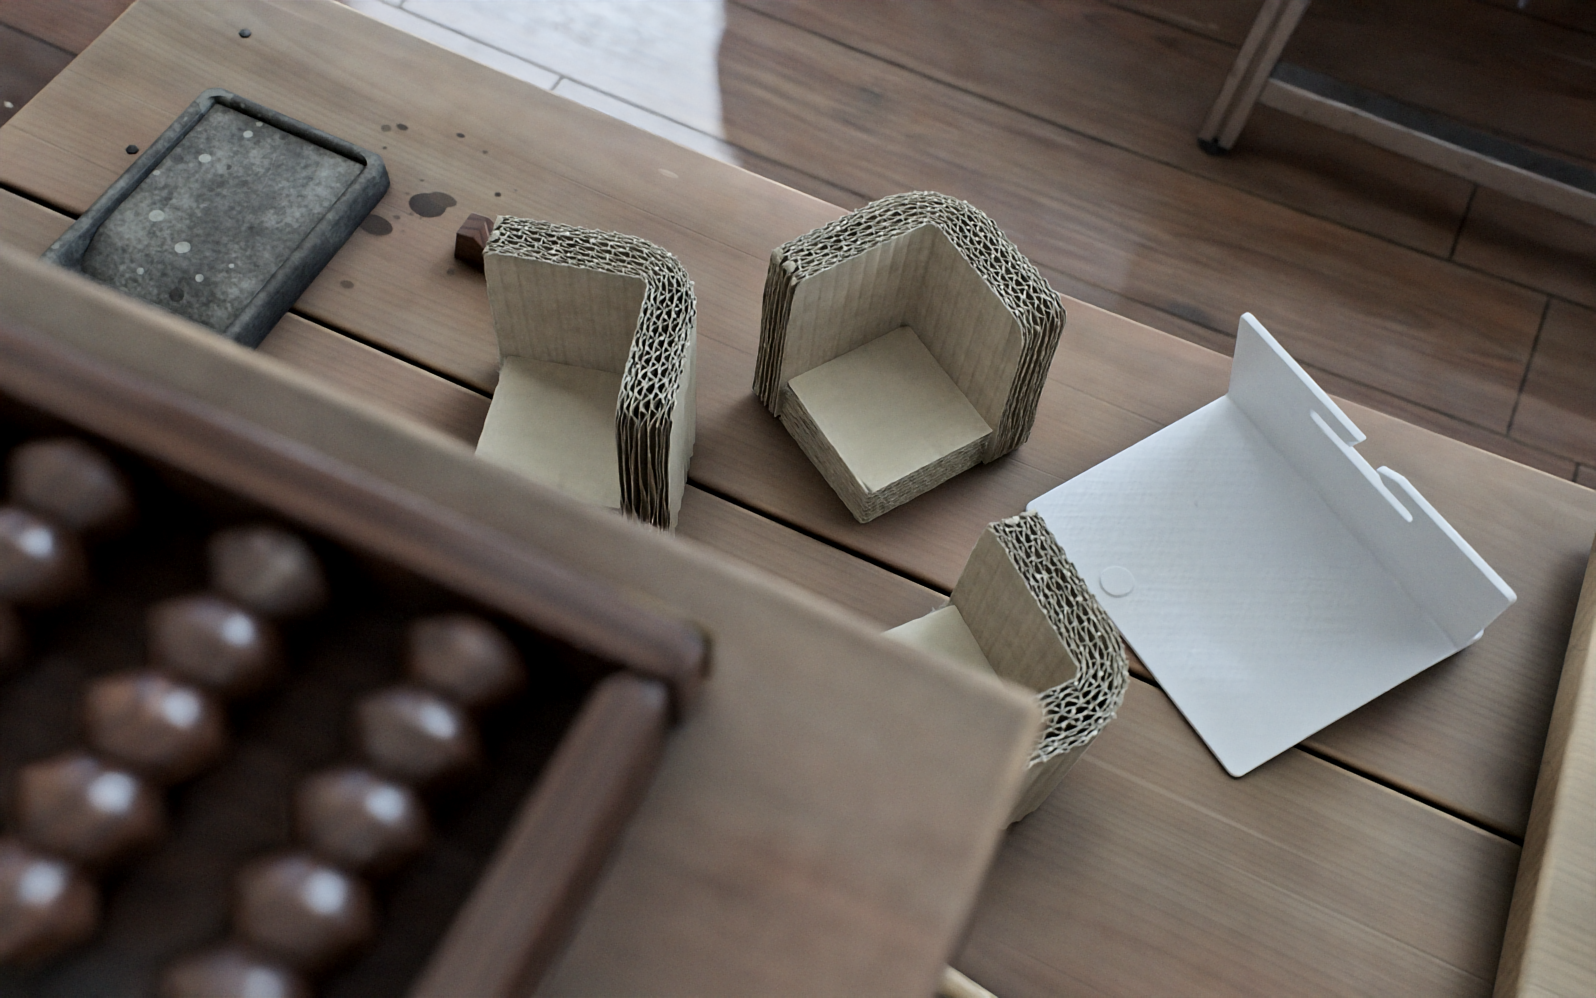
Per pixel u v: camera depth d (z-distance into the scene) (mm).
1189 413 709
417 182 751
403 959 192
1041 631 536
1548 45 1889
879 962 197
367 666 211
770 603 222
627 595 196
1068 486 677
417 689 191
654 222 748
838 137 1759
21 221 722
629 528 227
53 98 761
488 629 195
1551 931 561
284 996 173
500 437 642
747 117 1765
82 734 190
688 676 193
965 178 1738
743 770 209
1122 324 733
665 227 747
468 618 196
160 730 184
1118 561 660
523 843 177
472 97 781
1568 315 1682
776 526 665
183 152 728
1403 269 1704
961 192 1727
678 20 1836
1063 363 719
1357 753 628
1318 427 609
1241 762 618
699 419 691
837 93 1793
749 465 680
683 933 197
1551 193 1606
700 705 213
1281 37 1600
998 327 609
